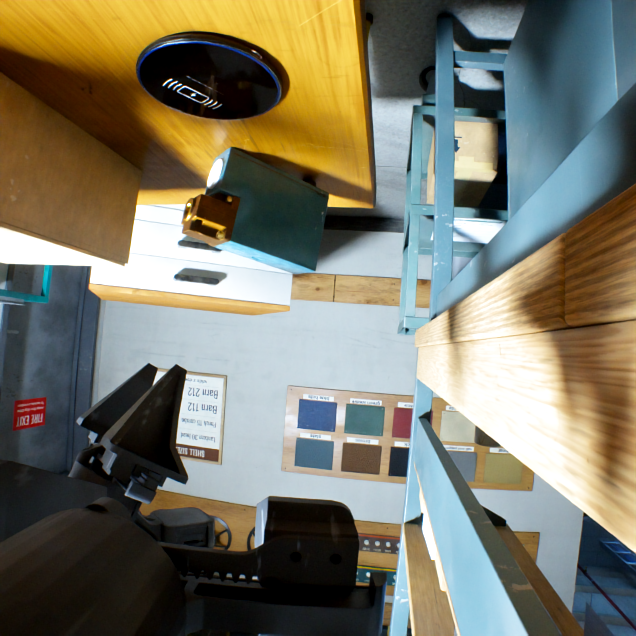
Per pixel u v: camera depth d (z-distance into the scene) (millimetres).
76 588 76
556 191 281
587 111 550
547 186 299
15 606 65
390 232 3012
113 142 386
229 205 388
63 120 332
